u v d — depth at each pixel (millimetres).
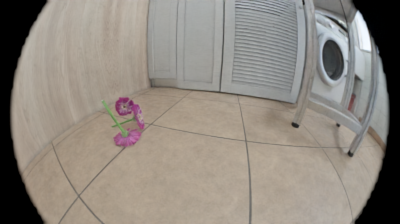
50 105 185
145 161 239
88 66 359
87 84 380
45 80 136
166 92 778
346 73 375
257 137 337
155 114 464
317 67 499
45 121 158
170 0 561
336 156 190
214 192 181
